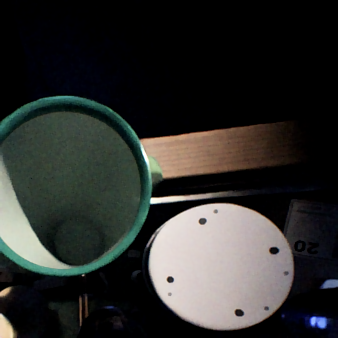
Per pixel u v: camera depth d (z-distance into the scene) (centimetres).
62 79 114.6
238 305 13.6
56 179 10.2
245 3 111.0
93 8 115.3
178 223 14.0
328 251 16.0
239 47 110.1
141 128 111.0
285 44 109.0
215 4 111.8
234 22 110.9
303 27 92.9
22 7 117.5
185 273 13.8
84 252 16.6
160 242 14.1
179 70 111.3
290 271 13.6
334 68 86.4
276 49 109.1
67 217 16.2
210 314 13.7
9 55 92.5
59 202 12.9
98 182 9.9
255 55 109.5
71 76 114.4
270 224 13.8
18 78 116.0
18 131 6.7
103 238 16.1
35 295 16.2
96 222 16.0
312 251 16.1
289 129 16.6
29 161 8.1
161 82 111.5
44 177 9.6
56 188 11.1
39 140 7.5
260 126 16.7
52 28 116.1
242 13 110.9
